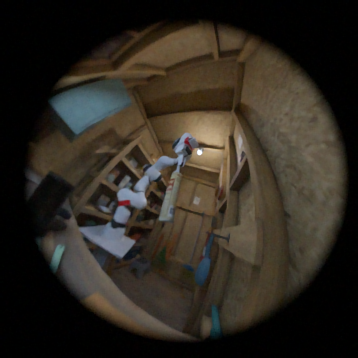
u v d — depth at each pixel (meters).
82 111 0.253
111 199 1.040
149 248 1.483
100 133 0.741
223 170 1.098
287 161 0.142
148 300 0.523
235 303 0.130
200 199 1.979
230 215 0.429
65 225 0.174
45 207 0.089
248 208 0.318
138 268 0.924
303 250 0.061
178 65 0.511
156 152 1.850
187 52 0.331
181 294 0.774
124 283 0.623
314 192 0.071
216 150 1.251
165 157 0.717
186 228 1.640
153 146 1.714
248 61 0.267
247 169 0.338
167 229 1.687
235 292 0.164
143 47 0.160
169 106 1.055
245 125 0.400
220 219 0.748
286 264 0.075
